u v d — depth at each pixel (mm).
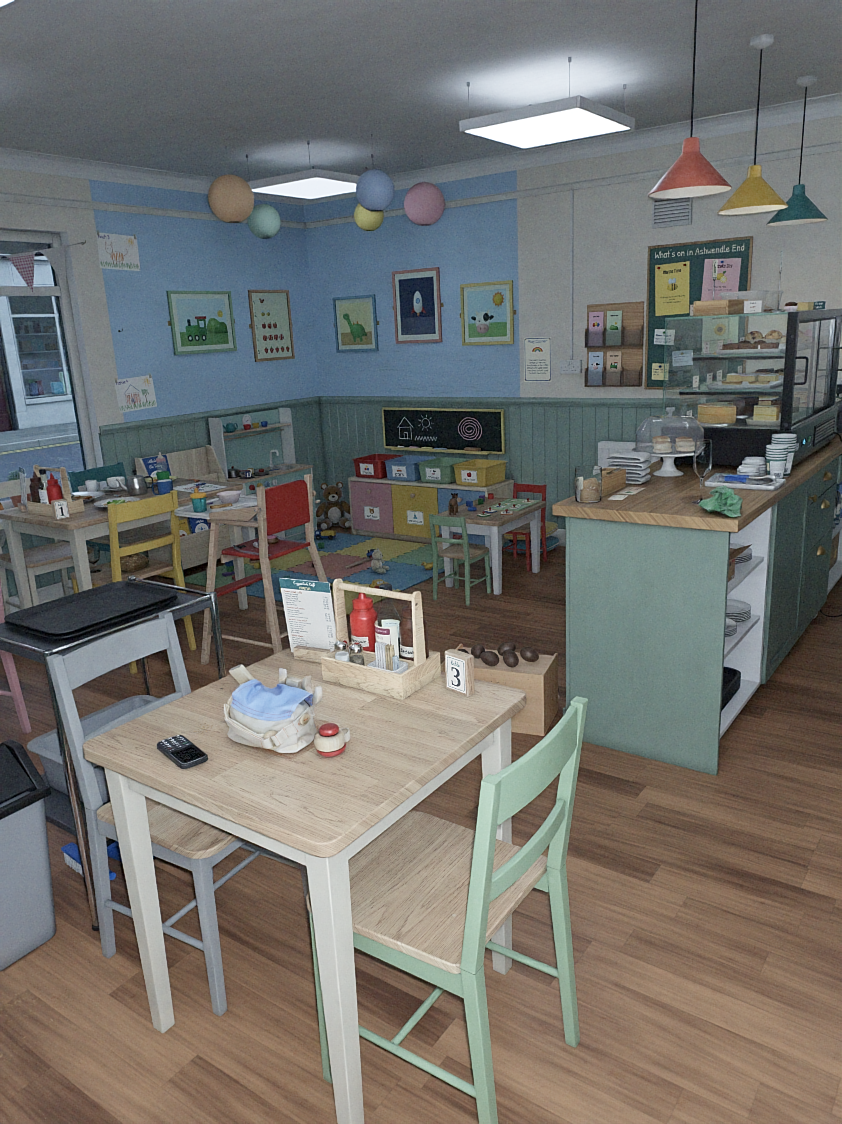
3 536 4884
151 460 5698
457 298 6037
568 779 1693
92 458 5466
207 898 1933
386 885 1744
